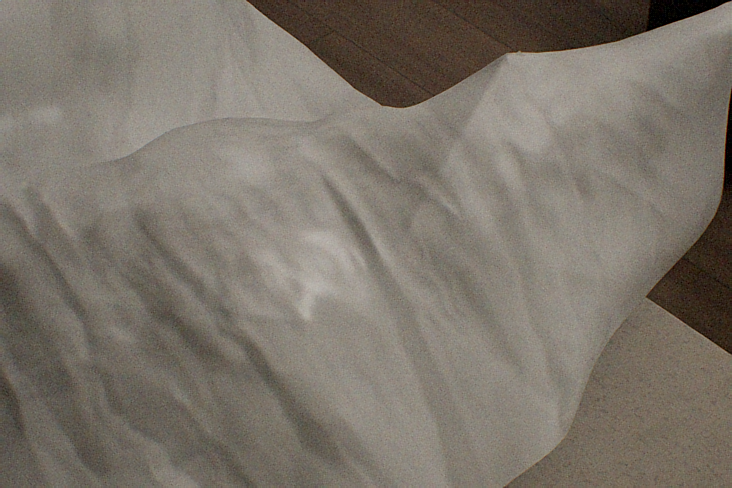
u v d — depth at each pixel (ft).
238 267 1.653
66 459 1.658
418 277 1.677
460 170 1.682
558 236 1.722
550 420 1.731
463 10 7.457
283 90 2.049
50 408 1.661
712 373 1.923
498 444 1.715
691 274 6.386
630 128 1.751
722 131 1.900
